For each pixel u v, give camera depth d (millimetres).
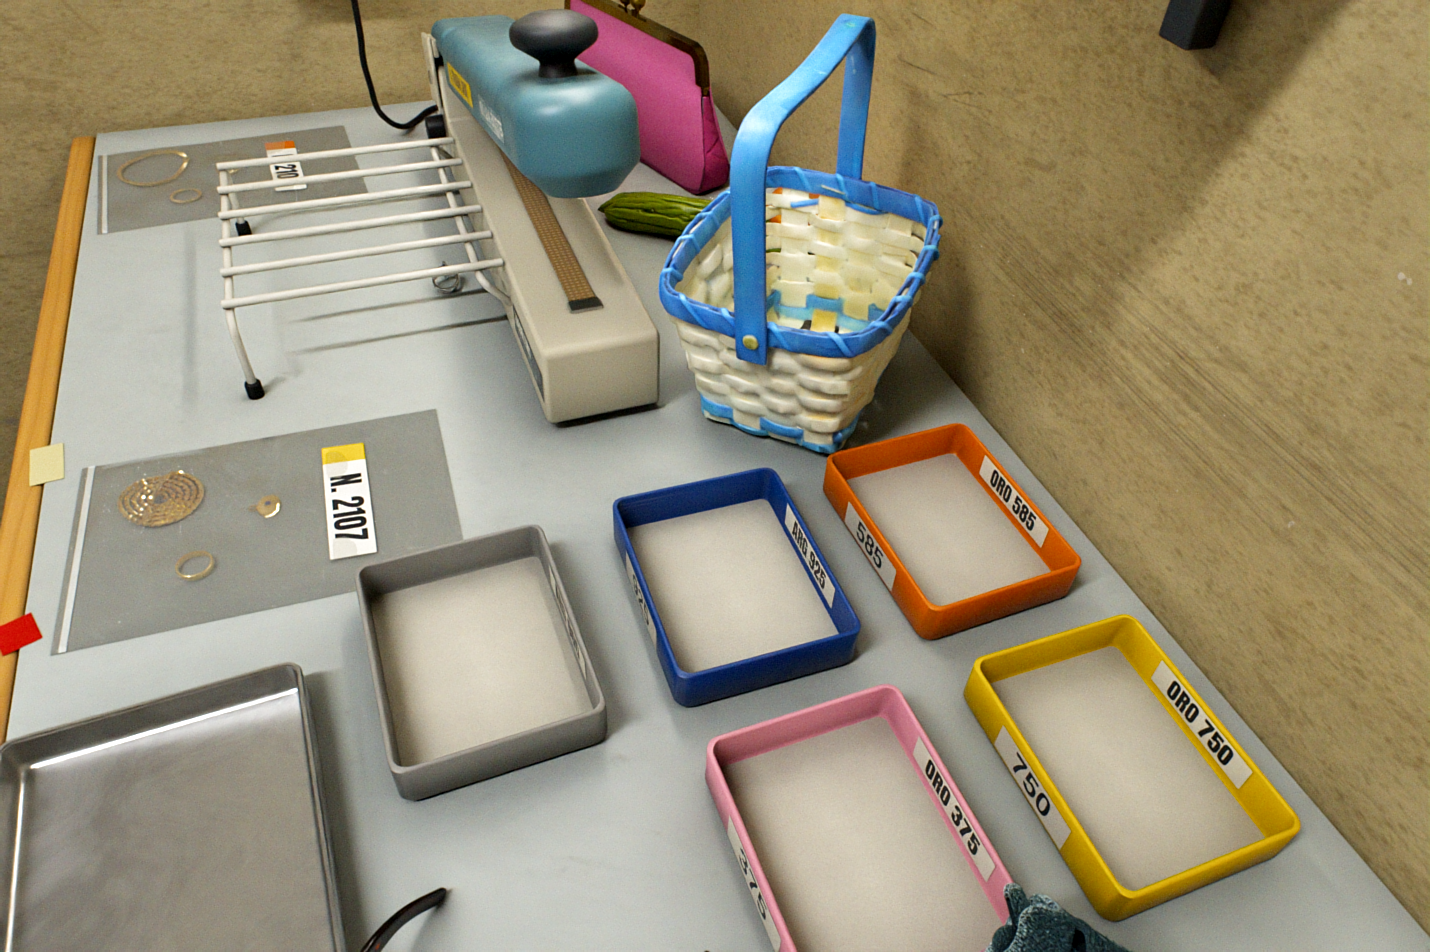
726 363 616
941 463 655
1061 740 506
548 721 497
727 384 633
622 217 845
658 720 508
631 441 662
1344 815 497
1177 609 580
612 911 436
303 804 459
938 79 690
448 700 503
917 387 723
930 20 684
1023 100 610
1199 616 564
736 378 624
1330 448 459
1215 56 472
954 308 735
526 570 568
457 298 771
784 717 479
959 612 542
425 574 553
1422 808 454
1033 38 589
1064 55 568
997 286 678
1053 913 381
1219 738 491
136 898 424
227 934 415
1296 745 517
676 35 858
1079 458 635
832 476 613
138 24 902
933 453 658
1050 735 508
